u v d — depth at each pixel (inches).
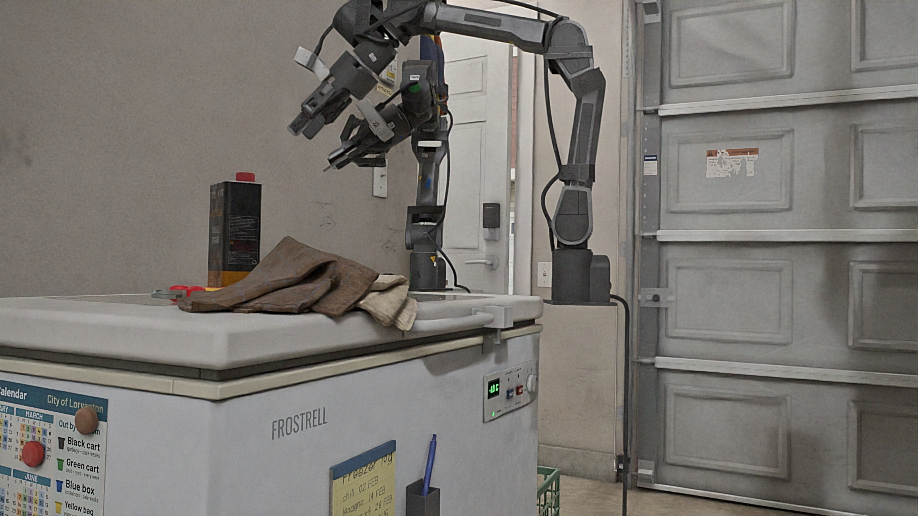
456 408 42.84
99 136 48.49
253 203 47.85
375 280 36.03
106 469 27.90
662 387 118.90
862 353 106.11
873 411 105.05
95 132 48.22
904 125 104.25
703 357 116.13
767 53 113.09
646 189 119.11
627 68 123.37
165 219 53.55
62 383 29.22
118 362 28.39
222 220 47.24
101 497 27.94
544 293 128.97
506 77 129.74
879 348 104.91
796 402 109.87
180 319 26.72
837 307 107.75
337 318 31.70
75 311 29.52
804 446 109.21
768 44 113.06
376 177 79.32
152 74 52.37
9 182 43.05
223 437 25.78
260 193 48.19
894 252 104.65
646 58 119.72
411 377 37.91
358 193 76.55
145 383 26.98
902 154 104.53
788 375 108.74
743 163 114.22
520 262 130.50
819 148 109.43
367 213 78.15
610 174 124.18
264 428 27.63
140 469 27.05
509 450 50.60
